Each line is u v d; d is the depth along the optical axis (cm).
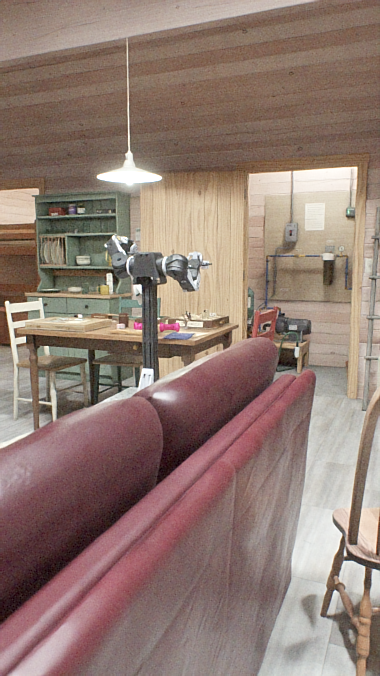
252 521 110.1
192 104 431.9
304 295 588.6
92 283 542.7
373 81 376.6
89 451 74.1
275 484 131.9
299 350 551.7
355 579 197.9
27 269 880.2
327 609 175.9
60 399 452.0
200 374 118.7
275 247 594.1
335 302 578.1
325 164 436.2
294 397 147.7
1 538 57.1
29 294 523.0
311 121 423.7
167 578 70.0
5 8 370.2
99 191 495.2
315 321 589.5
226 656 107.2
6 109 483.1
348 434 361.1
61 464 68.8
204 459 101.8
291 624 173.6
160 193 473.5
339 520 165.2
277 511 141.0
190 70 399.6
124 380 522.4
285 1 296.5
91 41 347.4
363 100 394.0
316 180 568.8
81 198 507.3
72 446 72.5
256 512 113.2
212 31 364.2
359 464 139.4
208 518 84.1
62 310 511.4
